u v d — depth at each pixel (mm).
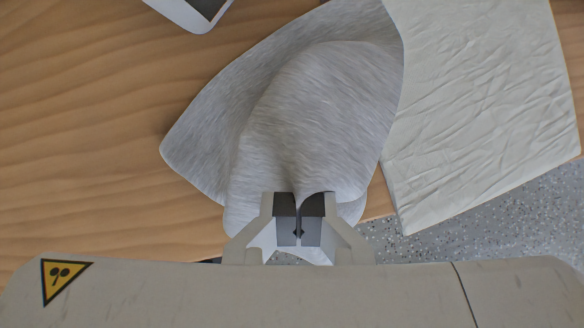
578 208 1256
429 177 281
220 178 266
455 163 280
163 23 248
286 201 152
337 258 126
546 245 1278
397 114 270
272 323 97
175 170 255
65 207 271
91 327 93
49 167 264
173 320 97
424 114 270
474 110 272
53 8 239
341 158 158
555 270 107
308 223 147
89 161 265
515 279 106
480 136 276
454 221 1223
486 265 112
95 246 280
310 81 167
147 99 259
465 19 257
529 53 265
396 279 109
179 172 255
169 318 97
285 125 158
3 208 268
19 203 268
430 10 254
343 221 142
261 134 163
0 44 240
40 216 271
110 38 247
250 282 108
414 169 279
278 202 151
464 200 287
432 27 257
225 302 102
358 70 186
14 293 99
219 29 252
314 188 150
